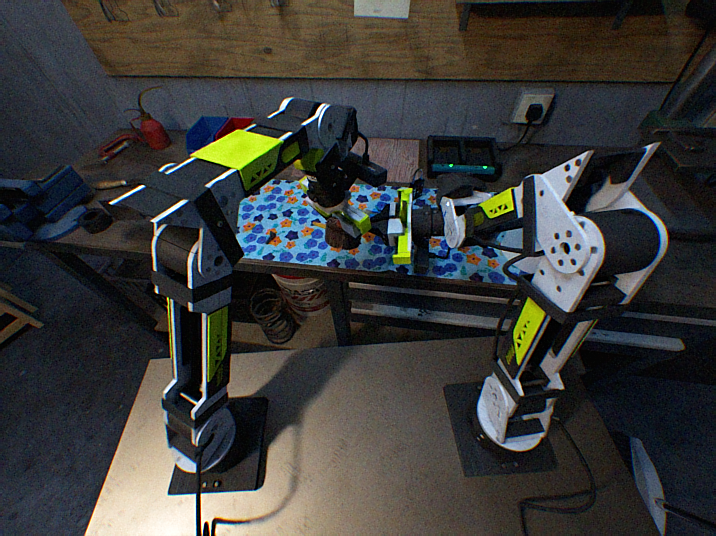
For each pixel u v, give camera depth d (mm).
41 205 802
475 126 1023
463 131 1043
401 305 866
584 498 452
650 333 779
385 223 577
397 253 544
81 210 888
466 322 836
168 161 1068
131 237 834
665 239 232
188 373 412
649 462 1066
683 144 641
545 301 287
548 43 800
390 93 983
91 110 1213
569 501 451
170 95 1109
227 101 1092
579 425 512
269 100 1065
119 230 854
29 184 759
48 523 1161
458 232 473
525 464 470
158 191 270
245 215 866
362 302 889
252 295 1302
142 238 829
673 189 800
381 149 1046
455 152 965
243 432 496
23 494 1222
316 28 856
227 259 321
